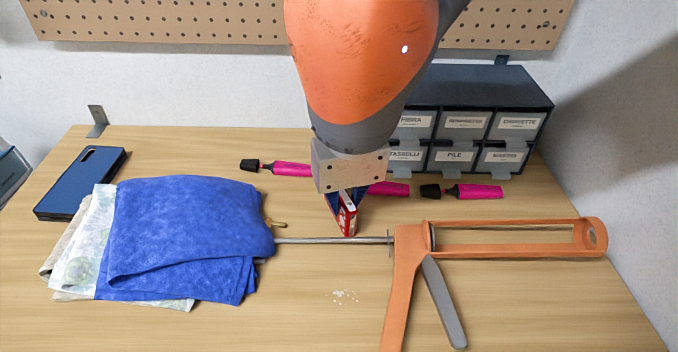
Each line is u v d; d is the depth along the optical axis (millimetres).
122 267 436
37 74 694
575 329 471
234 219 529
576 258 550
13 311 472
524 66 687
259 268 525
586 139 617
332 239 541
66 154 694
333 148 415
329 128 382
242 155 703
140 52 667
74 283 447
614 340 462
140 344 446
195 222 498
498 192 625
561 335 465
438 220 547
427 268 496
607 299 502
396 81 321
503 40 631
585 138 619
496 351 449
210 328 462
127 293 448
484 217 604
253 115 756
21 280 504
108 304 482
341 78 312
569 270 534
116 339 450
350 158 441
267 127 775
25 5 591
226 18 606
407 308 460
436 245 555
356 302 491
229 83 708
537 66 687
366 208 612
